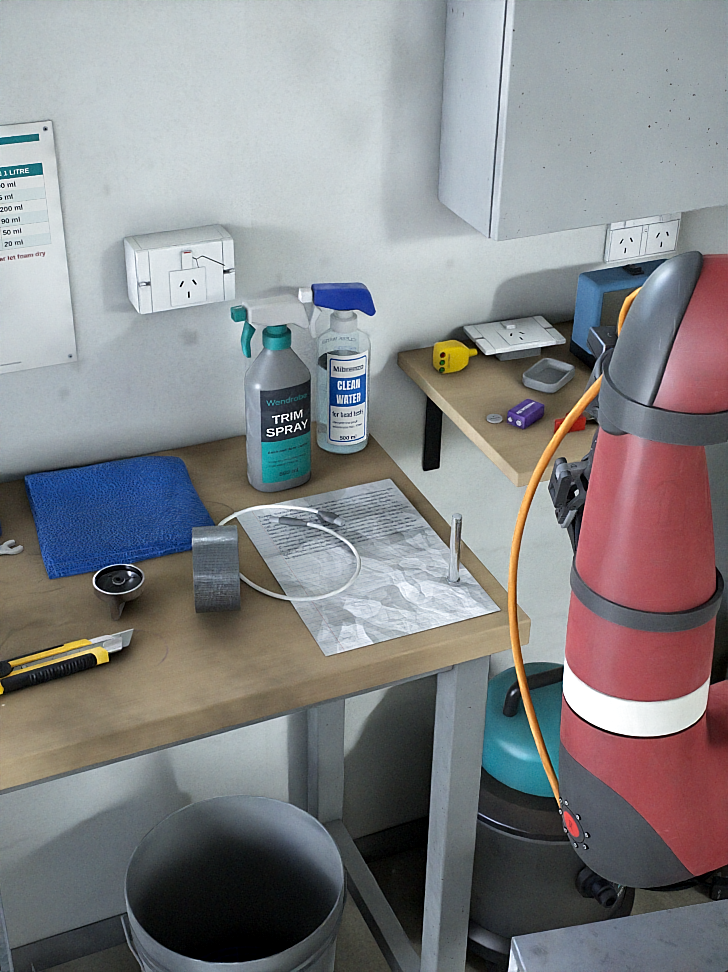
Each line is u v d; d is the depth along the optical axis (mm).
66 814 2082
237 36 1595
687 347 868
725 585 2443
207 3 1562
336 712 2126
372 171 1751
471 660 1578
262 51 1616
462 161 1724
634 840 1048
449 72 1709
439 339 1924
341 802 2232
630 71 1645
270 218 1726
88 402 1751
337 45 1649
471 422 1746
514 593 1125
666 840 1047
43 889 2139
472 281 1898
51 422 1744
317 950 1879
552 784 1147
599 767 1029
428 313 1895
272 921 2160
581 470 1449
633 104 1670
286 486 1748
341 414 1793
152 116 1601
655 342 876
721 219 2023
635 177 1725
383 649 1490
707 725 1070
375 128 1723
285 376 1671
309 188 1727
